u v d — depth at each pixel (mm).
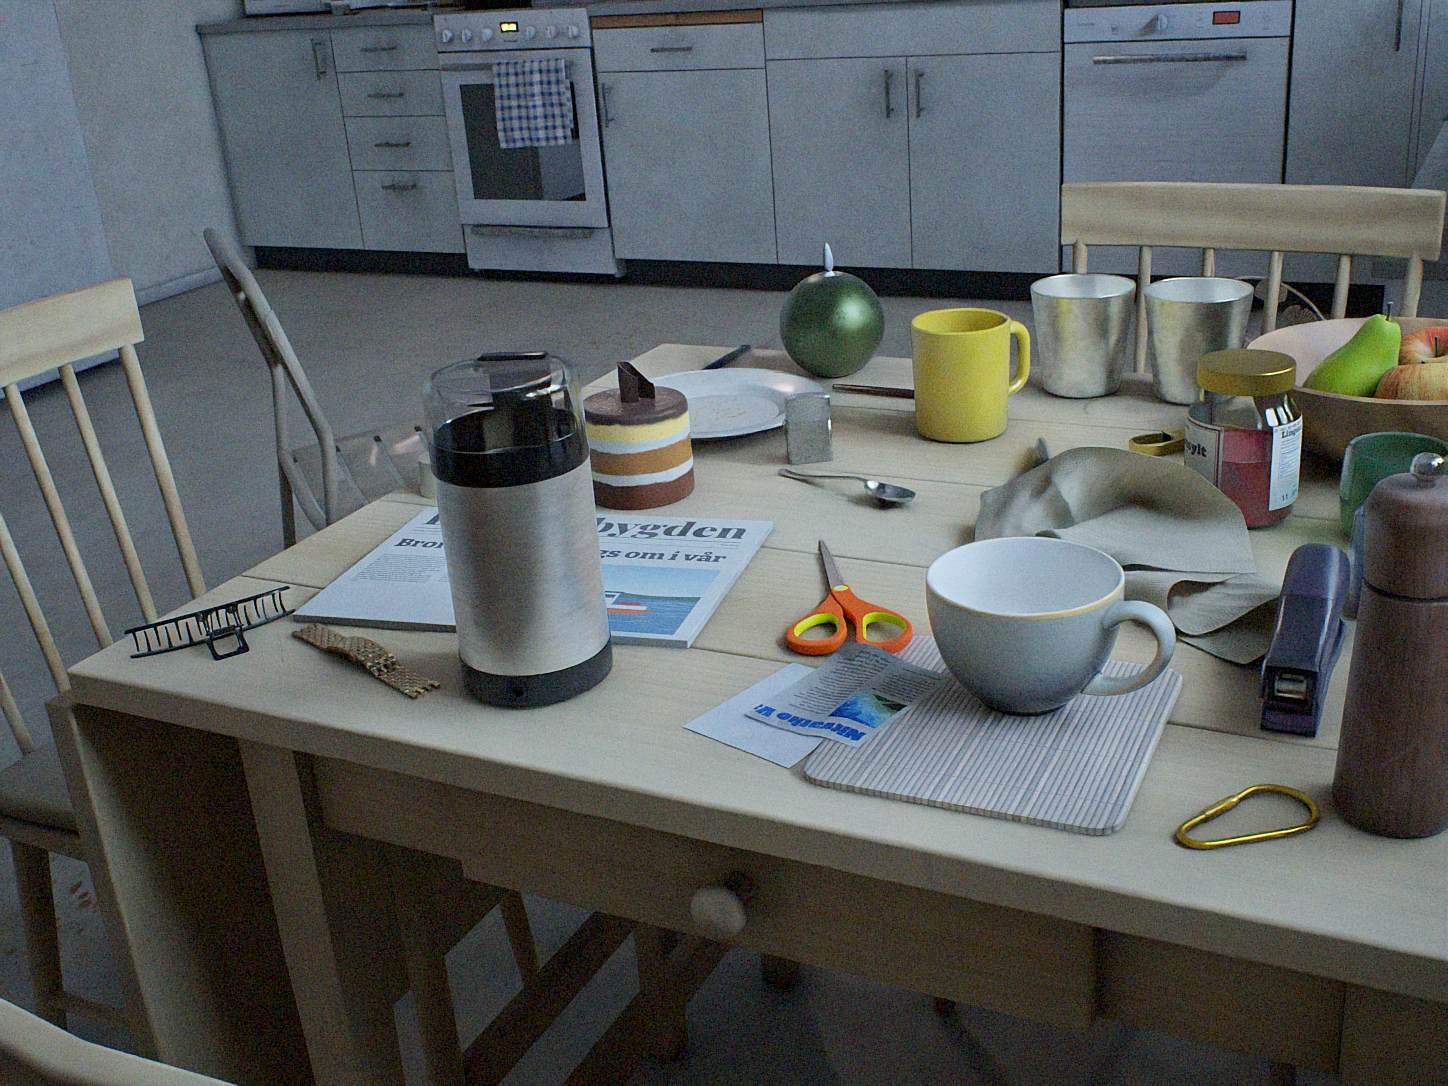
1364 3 3934
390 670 968
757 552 1108
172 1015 1140
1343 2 3955
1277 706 824
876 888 821
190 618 1073
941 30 4440
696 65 4821
